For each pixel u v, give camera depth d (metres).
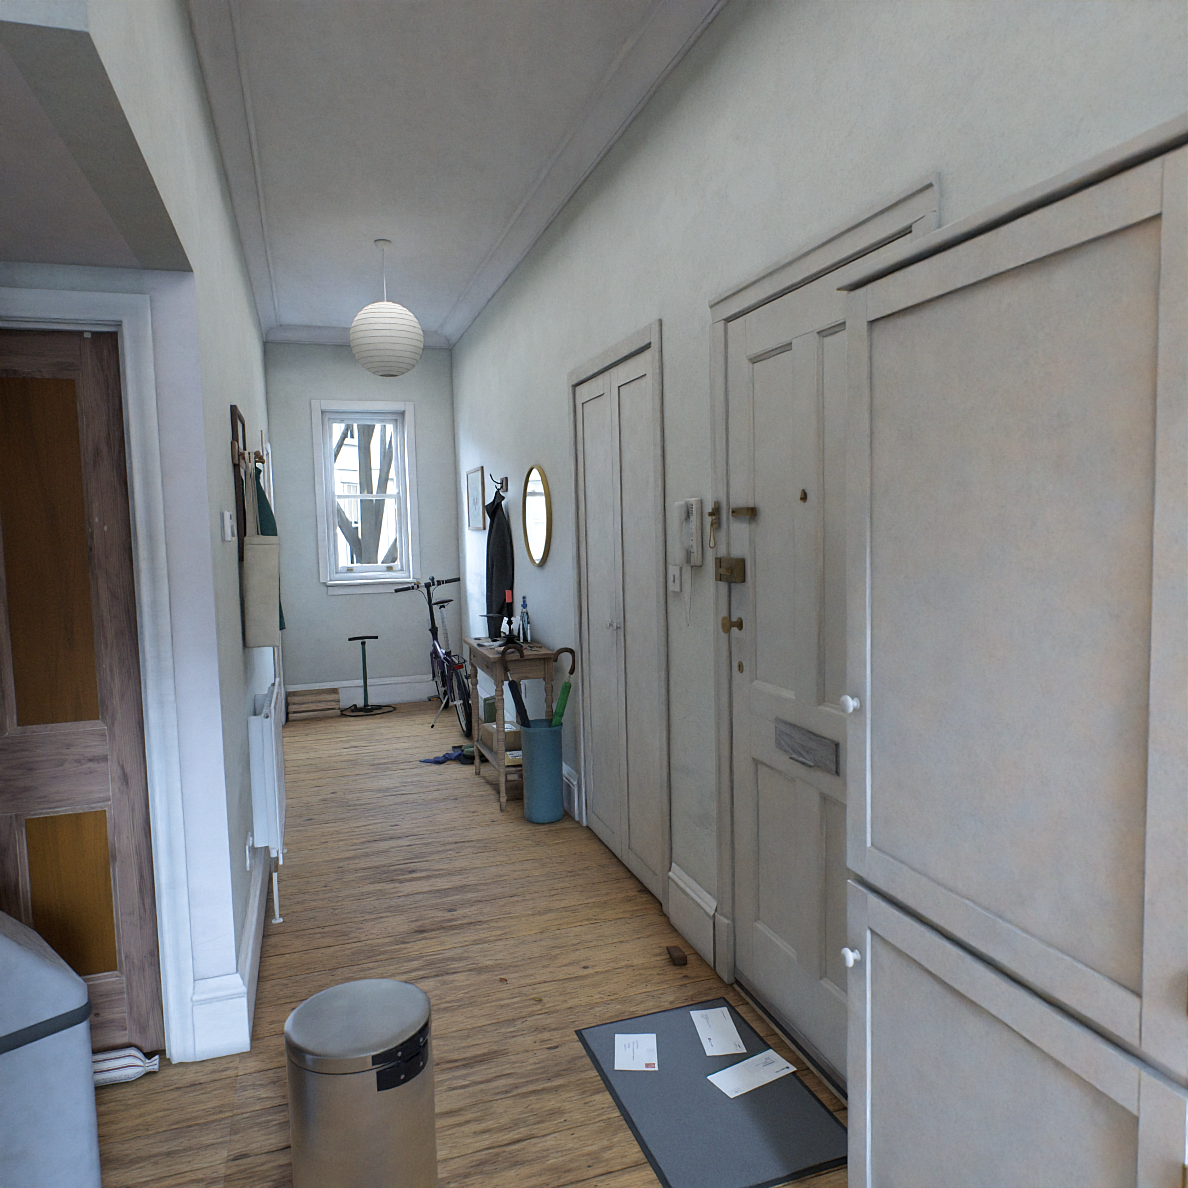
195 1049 2.403
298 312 6.321
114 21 1.374
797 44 2.151
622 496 3.525
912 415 1.373
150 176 1.674
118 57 1.392
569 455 4.108
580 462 4.010
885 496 1.447
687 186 2.785
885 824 1.490
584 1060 2.367
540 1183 1.929
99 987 2.389
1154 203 0.963
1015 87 1.516
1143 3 1.284
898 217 1.808
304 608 6.995
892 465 1.426
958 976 1.324
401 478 7.262
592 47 2.901
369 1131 1.680
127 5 1.499
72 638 2.321
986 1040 1.285
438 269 5.354
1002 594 1.213
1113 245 1.022
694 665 2.914
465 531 7.001
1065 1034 1.136
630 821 3.624
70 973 1.549
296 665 7.005
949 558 1.309
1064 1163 1.158
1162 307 0.960
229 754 2.567
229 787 2.519
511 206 4.328
